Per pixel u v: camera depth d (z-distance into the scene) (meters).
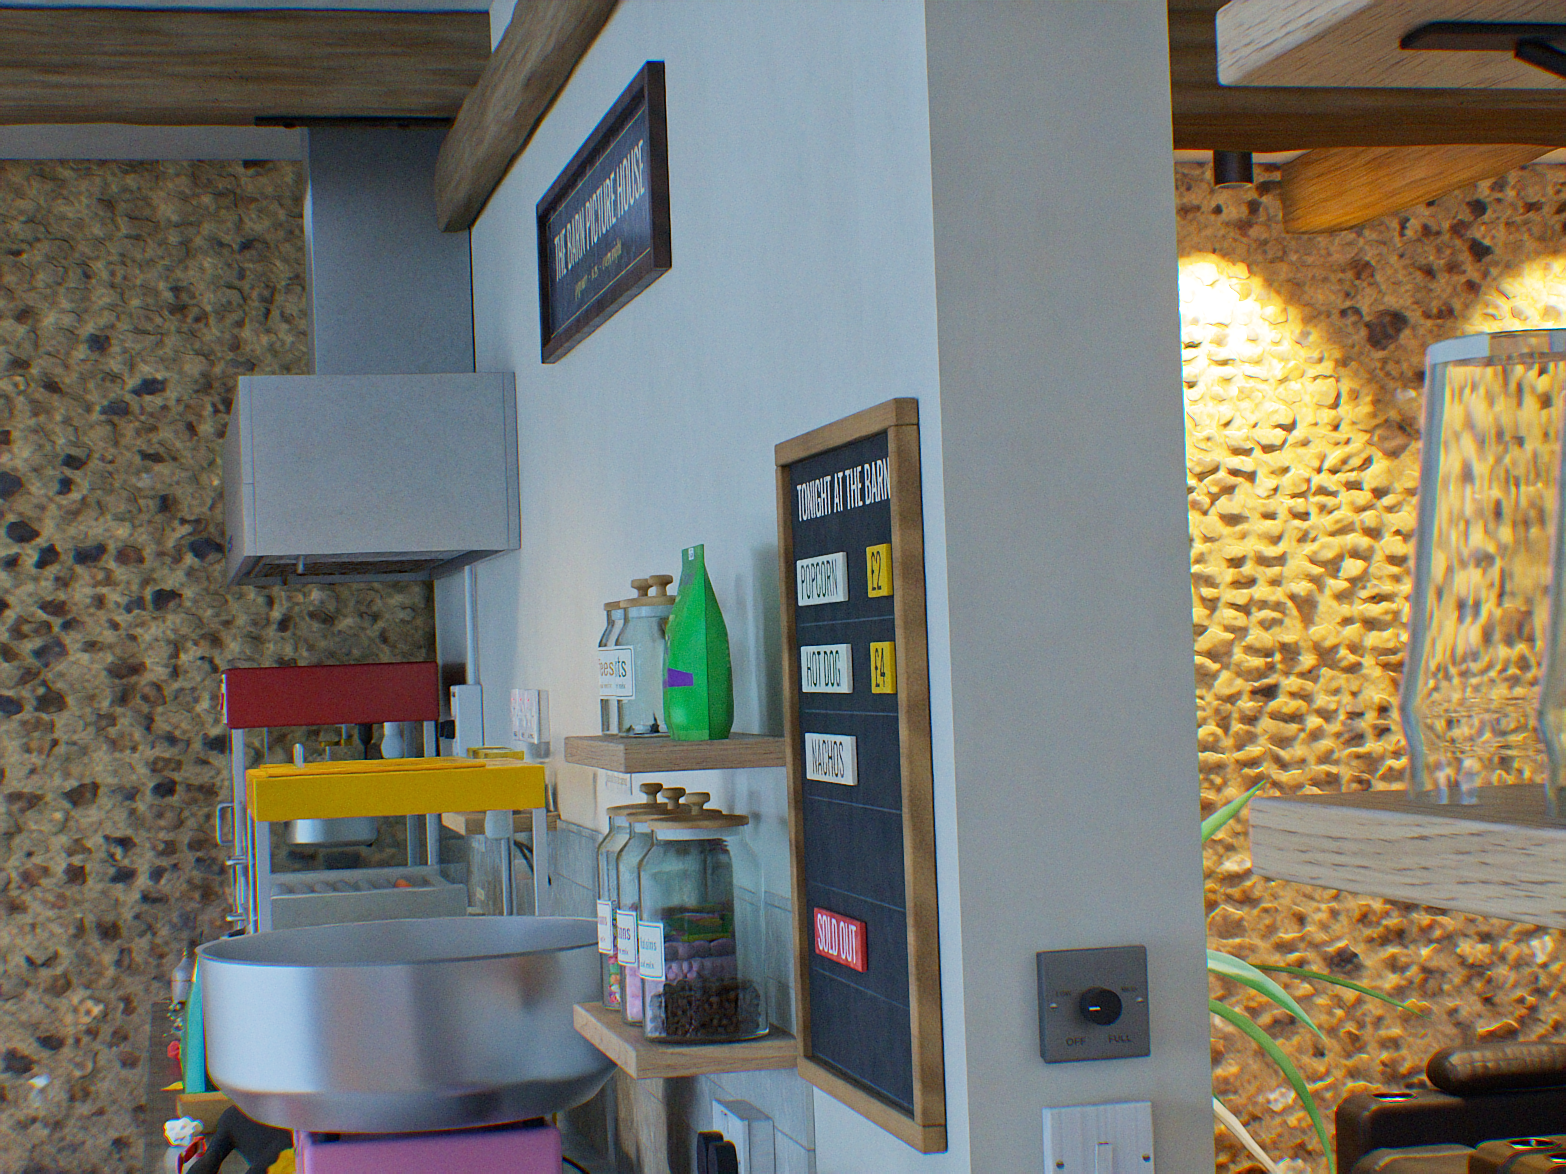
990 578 2.130
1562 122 2.383
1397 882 0.852
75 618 6.020
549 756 4.384
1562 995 6.767
